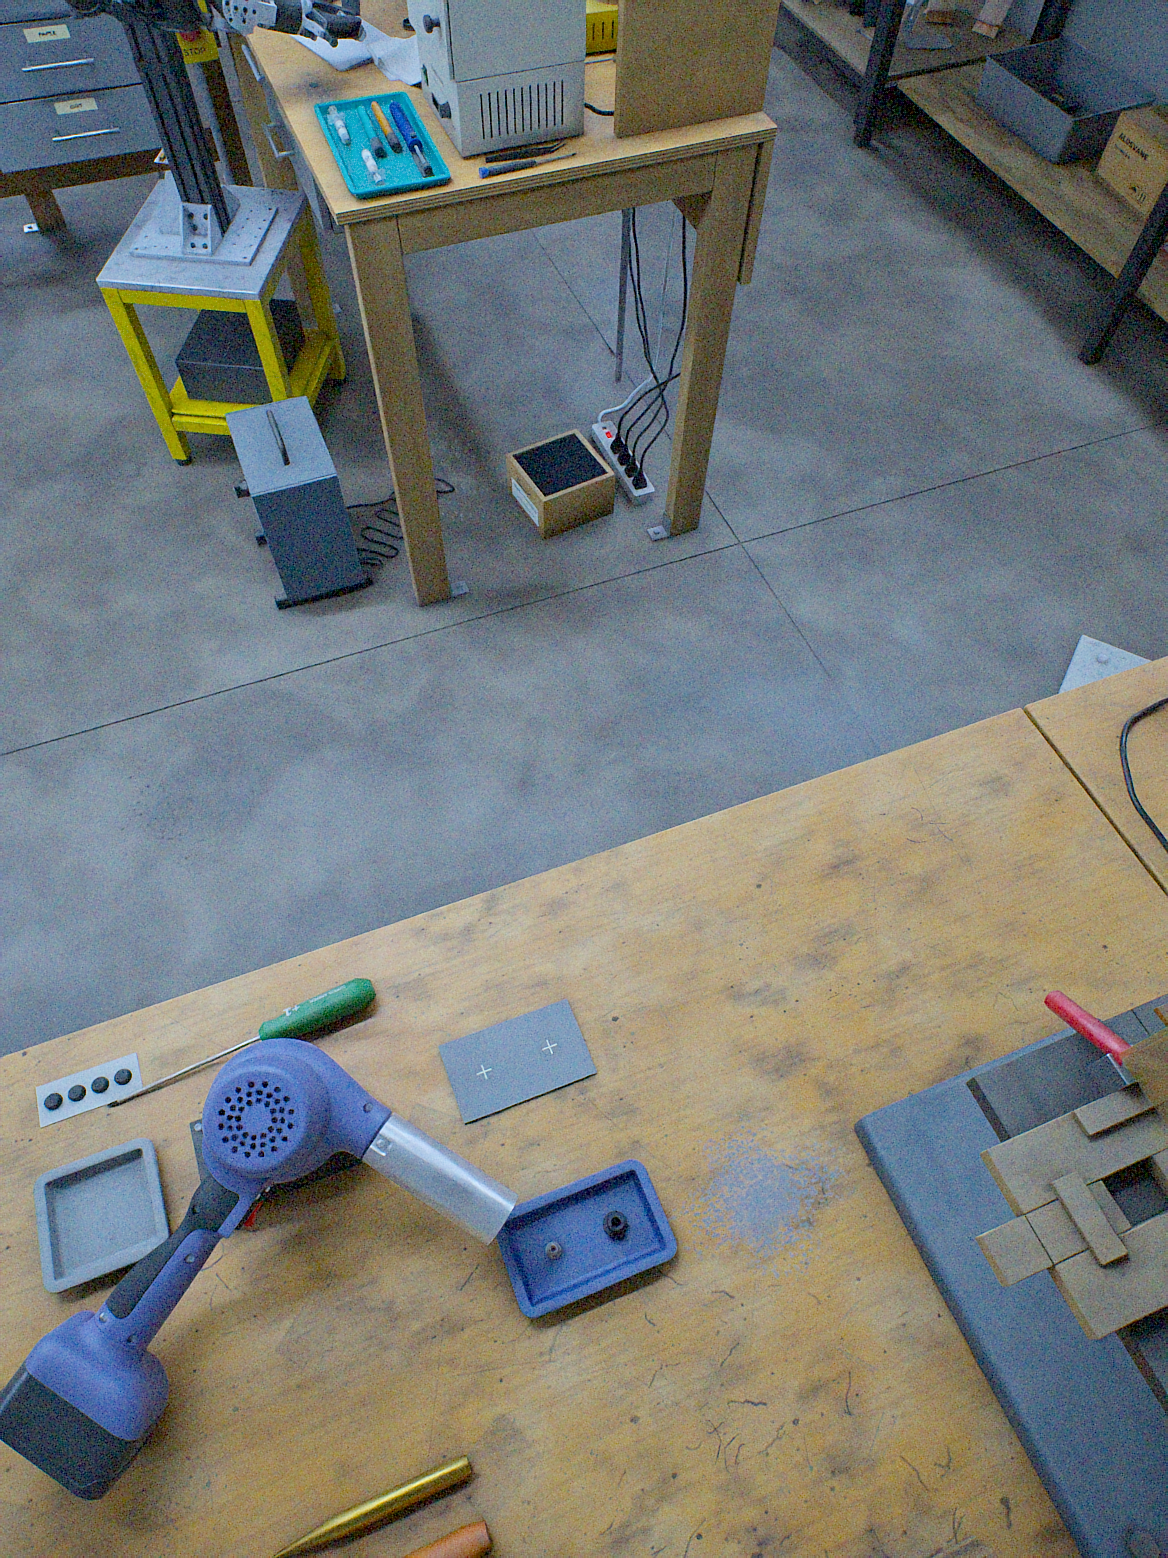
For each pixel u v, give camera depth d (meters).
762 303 2.719
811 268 2.809
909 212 2.966
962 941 0.793
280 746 1.942
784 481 2.352
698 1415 0.623
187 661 2.048
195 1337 0.641
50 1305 0.650
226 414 1.961
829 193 3.015
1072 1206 0.490
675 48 1.440
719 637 2.100
